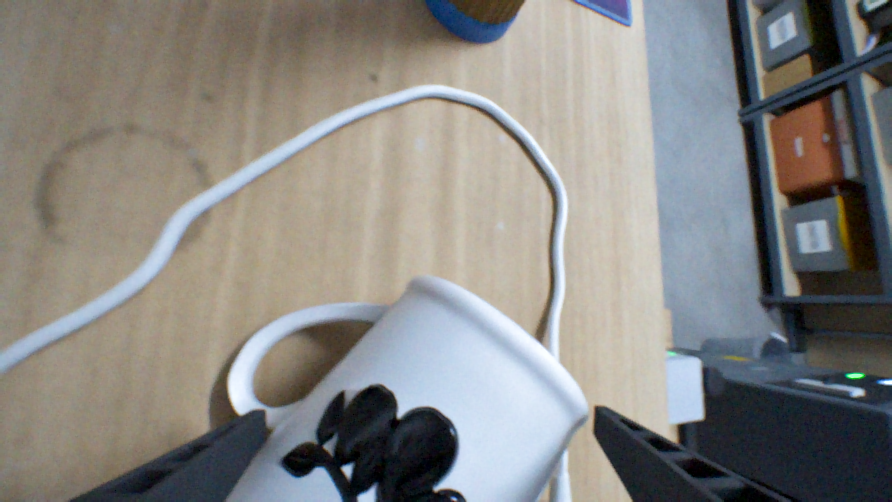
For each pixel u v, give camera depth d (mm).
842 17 1588
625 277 225
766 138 1863
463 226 183
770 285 1885
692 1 1983
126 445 118
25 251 115
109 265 123
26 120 119
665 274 1550
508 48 213
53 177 120
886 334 1582
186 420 126
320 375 146
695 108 1833
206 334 132
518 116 208
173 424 124
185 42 143
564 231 210
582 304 208
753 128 2052
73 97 126
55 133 122
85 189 124
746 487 64
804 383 743
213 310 134
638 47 266
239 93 149
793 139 1786
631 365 217
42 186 119
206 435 80
